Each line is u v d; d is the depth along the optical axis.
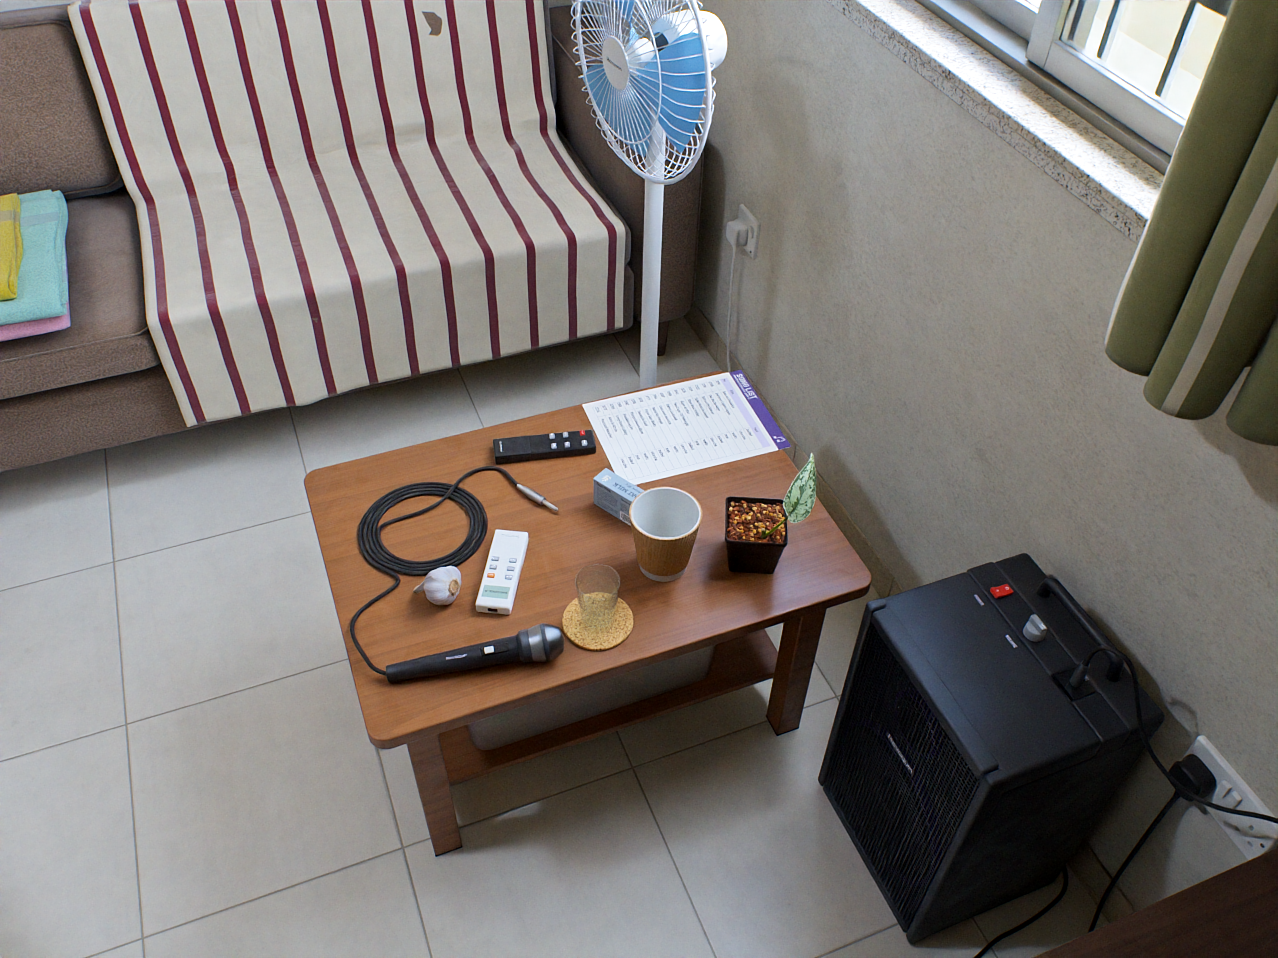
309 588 2.106
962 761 1.375
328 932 1.640
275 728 1.886
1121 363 1.123
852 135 1.798
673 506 1.567
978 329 1.608
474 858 1.727
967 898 1.571
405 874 1.706
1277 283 0.958
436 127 2.420
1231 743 1.339
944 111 1.552
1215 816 1.386
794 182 2.028
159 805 1.780
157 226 2.200
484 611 1.519
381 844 1.740
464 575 1.570
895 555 2.029
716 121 2.281
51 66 2.108
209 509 2.248
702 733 1.896
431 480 1.705
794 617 1.552
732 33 2.110
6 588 2.091
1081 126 1.362
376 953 1.619
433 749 1.514
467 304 2.218
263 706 1.917
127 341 1.995
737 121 2.188
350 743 1.868
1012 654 1.418
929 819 1.469
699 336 2.678
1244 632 1.273
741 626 1.516
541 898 1.683
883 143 1.718
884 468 1.984
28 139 2.149
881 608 1.471
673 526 1.590
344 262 2.118
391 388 2.530
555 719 1.761
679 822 1.777
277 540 2.192
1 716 1.892
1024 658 1.413
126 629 2.029
